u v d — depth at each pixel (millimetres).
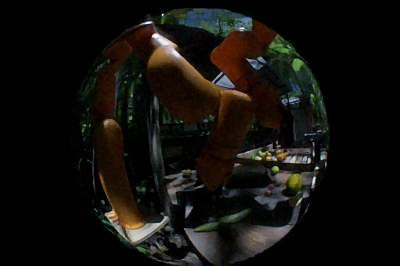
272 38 104
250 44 124
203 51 1240
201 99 124
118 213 148
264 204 255
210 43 1054
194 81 117
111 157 172
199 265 202
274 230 109
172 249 491
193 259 339
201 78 119
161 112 3358
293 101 3191
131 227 145
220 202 341
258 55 181
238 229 179
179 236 739
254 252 54
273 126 197
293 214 116
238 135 179
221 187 241
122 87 2410
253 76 176
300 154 642
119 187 174
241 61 173
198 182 319
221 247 122
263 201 274
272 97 168
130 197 198
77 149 369
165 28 622
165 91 129
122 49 140
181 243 618
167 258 277
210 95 127
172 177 686
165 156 1773
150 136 885
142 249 117
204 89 122
